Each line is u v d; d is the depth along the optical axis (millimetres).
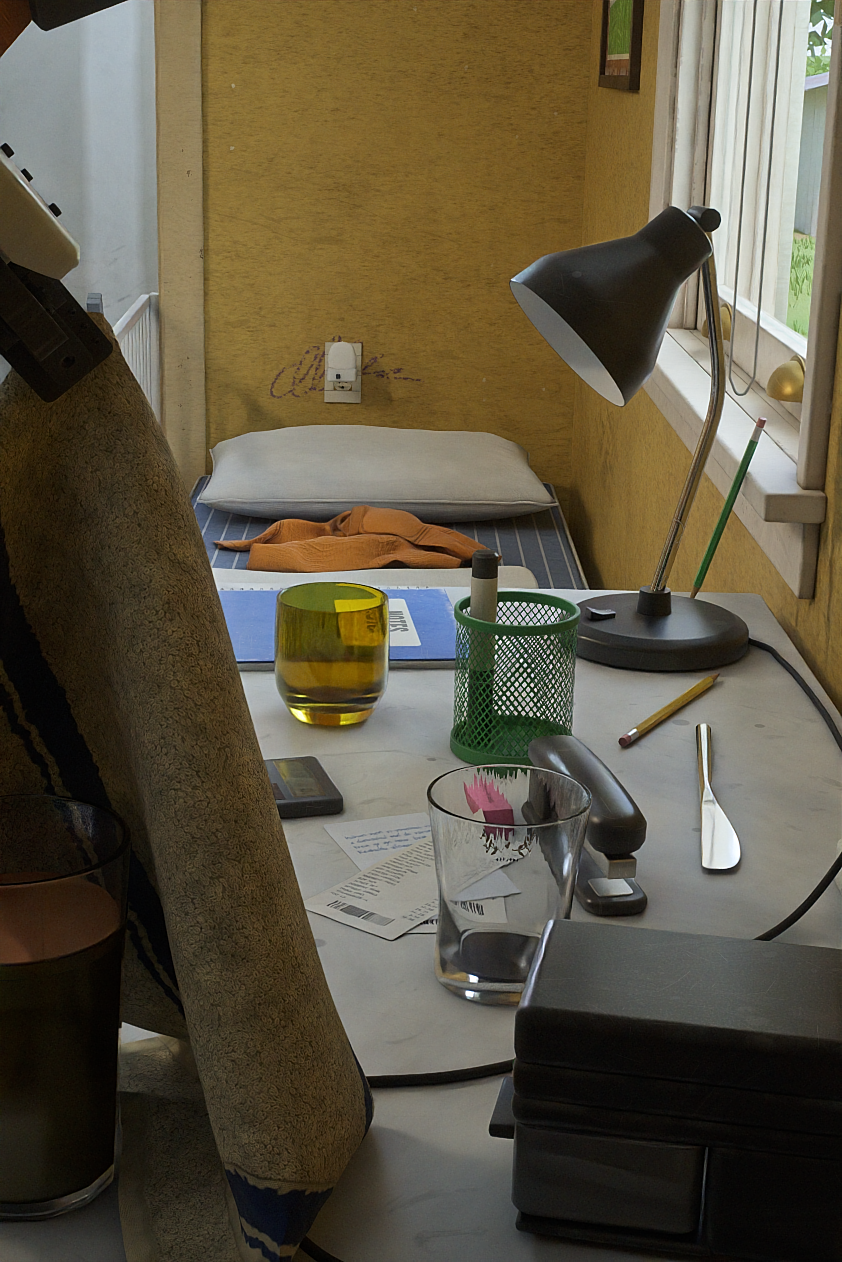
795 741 1251
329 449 3156
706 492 2000
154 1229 696
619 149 2871
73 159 5022
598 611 1435
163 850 672
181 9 3309
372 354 3513
